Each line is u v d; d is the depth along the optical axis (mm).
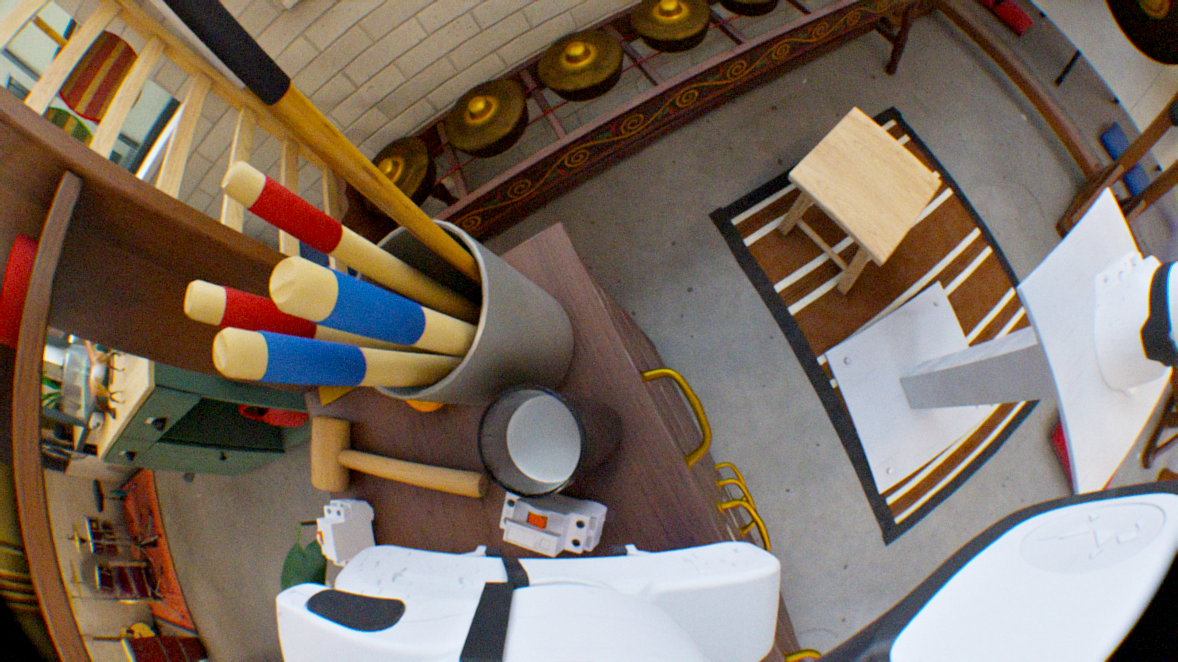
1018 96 962
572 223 1370
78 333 178
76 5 264
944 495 724
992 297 846
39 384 61
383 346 273
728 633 108
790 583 799
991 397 483
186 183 806
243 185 173
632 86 1338
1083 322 231
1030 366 366
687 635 79
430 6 824
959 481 719
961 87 1073
